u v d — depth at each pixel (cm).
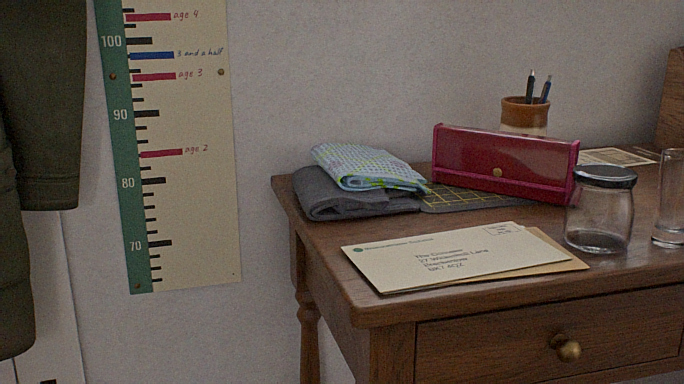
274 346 109.3
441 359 66.6
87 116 89.1
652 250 71.4
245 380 109.9
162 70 89.8
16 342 86.4
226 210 98.9
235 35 91.1
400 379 65.7
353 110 99.6
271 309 106.9
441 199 86.1
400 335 63.9
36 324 95.1
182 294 101.6
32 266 92.2
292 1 91.8
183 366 105.7
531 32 103.8
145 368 103.9
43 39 78.5
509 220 79.7
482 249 70.5
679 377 140.1
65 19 77.8
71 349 97.9
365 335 64.5
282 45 93.4
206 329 104.7
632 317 72.2
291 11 92.2
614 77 110.9
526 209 83.3
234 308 104.9
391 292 61.8
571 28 105.6
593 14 105.9
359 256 68.7
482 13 100.4
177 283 100.5
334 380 115.0
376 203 79.6
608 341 72.4
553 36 105.1
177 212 96.9
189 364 105.9
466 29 100.5
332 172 81.9
